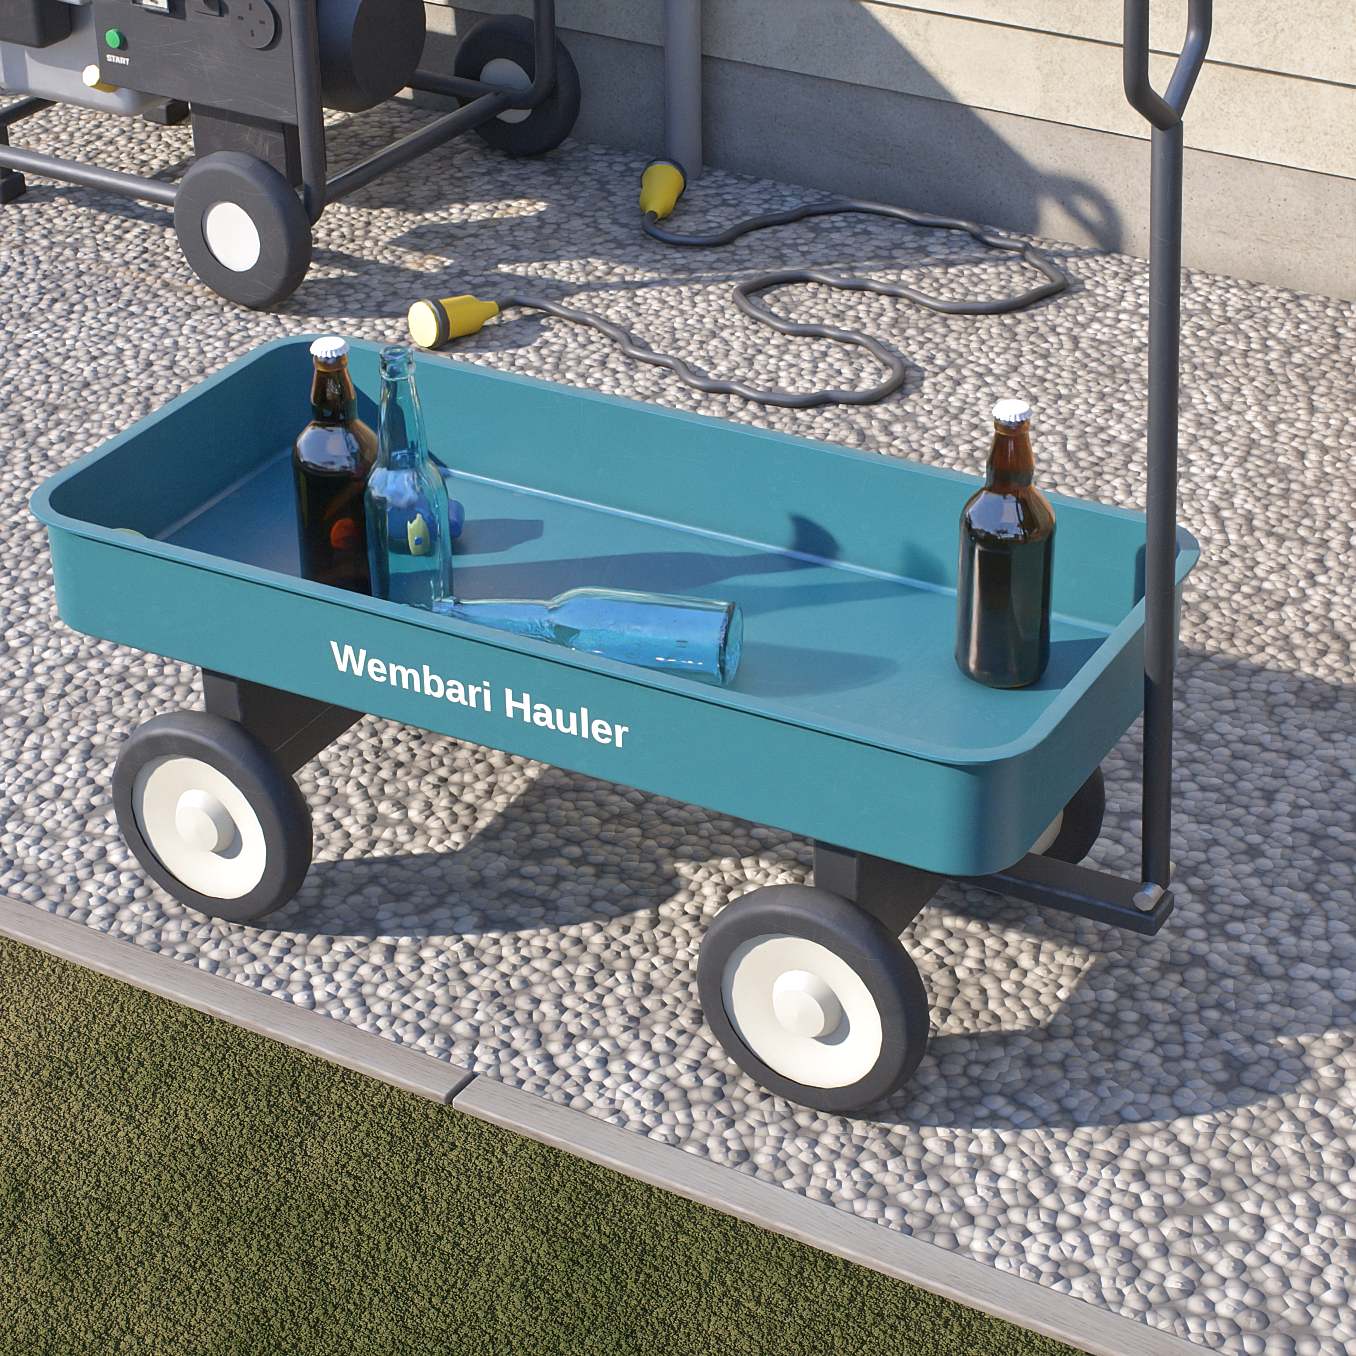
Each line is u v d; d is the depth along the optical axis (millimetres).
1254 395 3644
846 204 4135
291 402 2924
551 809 2897
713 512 2777
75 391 3692
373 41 3981
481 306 3798
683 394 3665
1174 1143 2468
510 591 2703
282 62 3766
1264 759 2957
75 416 3634
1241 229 3908
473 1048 2585
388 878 2802
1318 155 3806
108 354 3782
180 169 4306
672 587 2706
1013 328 3815
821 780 2336
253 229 3815
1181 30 3830
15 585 3282
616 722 2408
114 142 4399
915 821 2311
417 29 4055
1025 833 2329
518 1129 2494
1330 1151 2457
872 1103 2464
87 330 3843
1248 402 3628
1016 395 3652
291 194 3788
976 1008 2624
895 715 2517
